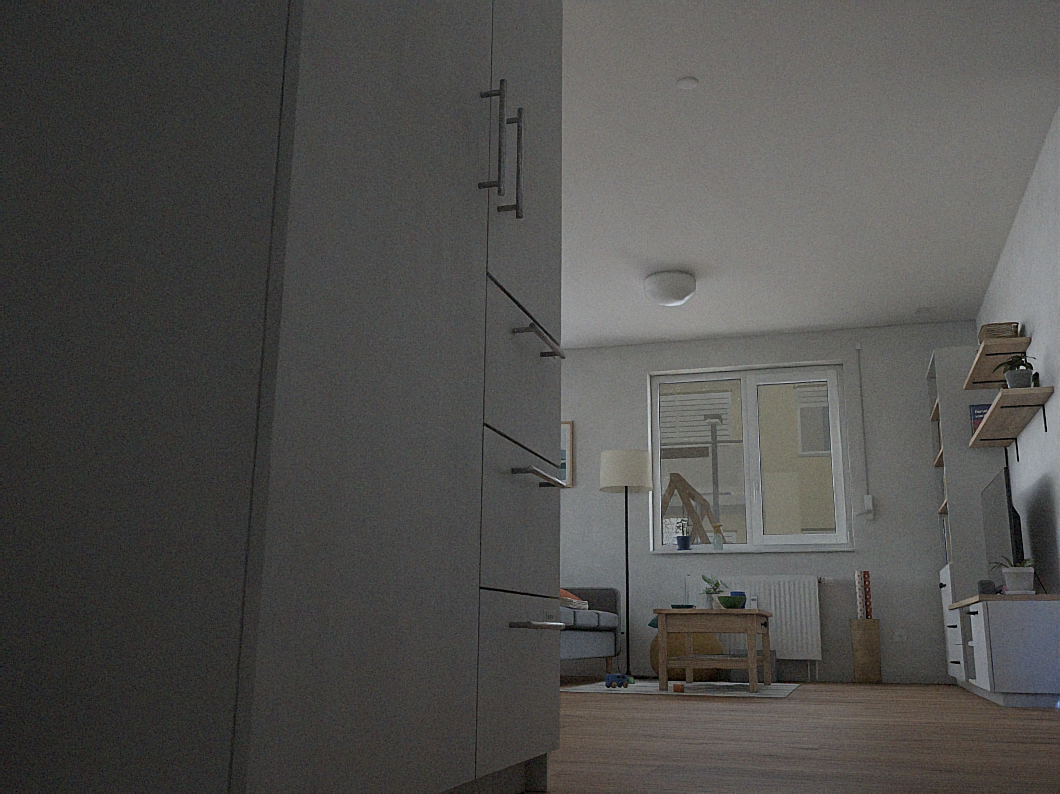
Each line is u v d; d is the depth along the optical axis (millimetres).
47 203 1135
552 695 1841
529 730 1700
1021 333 5310
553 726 1835
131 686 964
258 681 936
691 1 3520
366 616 1152
